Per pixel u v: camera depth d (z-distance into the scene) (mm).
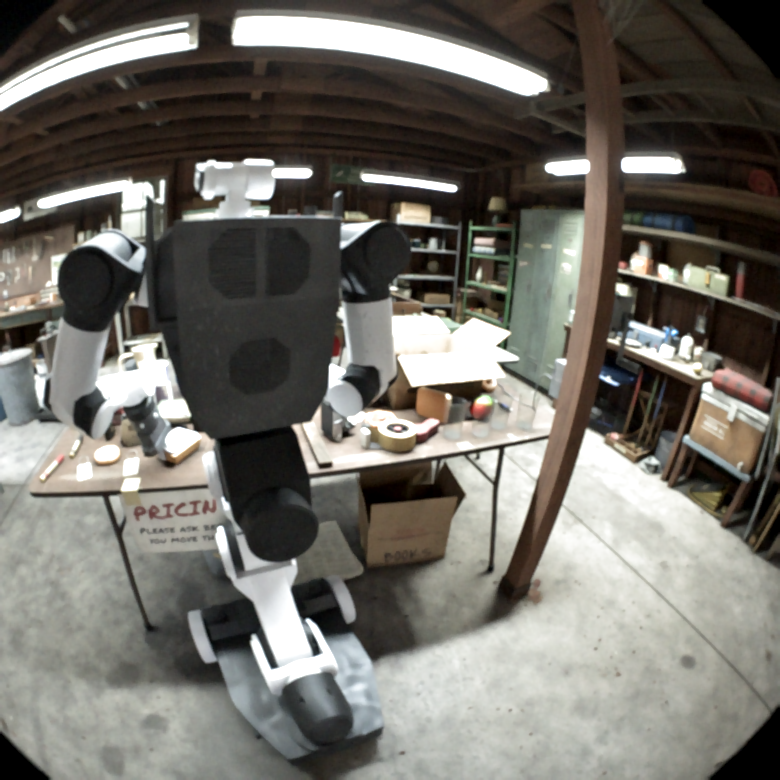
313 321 468
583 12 603
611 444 2646
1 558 1114
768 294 1624
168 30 638
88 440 1027
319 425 1255
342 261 574
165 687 892
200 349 414
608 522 1844
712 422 1762
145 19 889
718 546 1493
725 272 1980
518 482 2244
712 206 1851
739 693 580
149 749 629
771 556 1256
